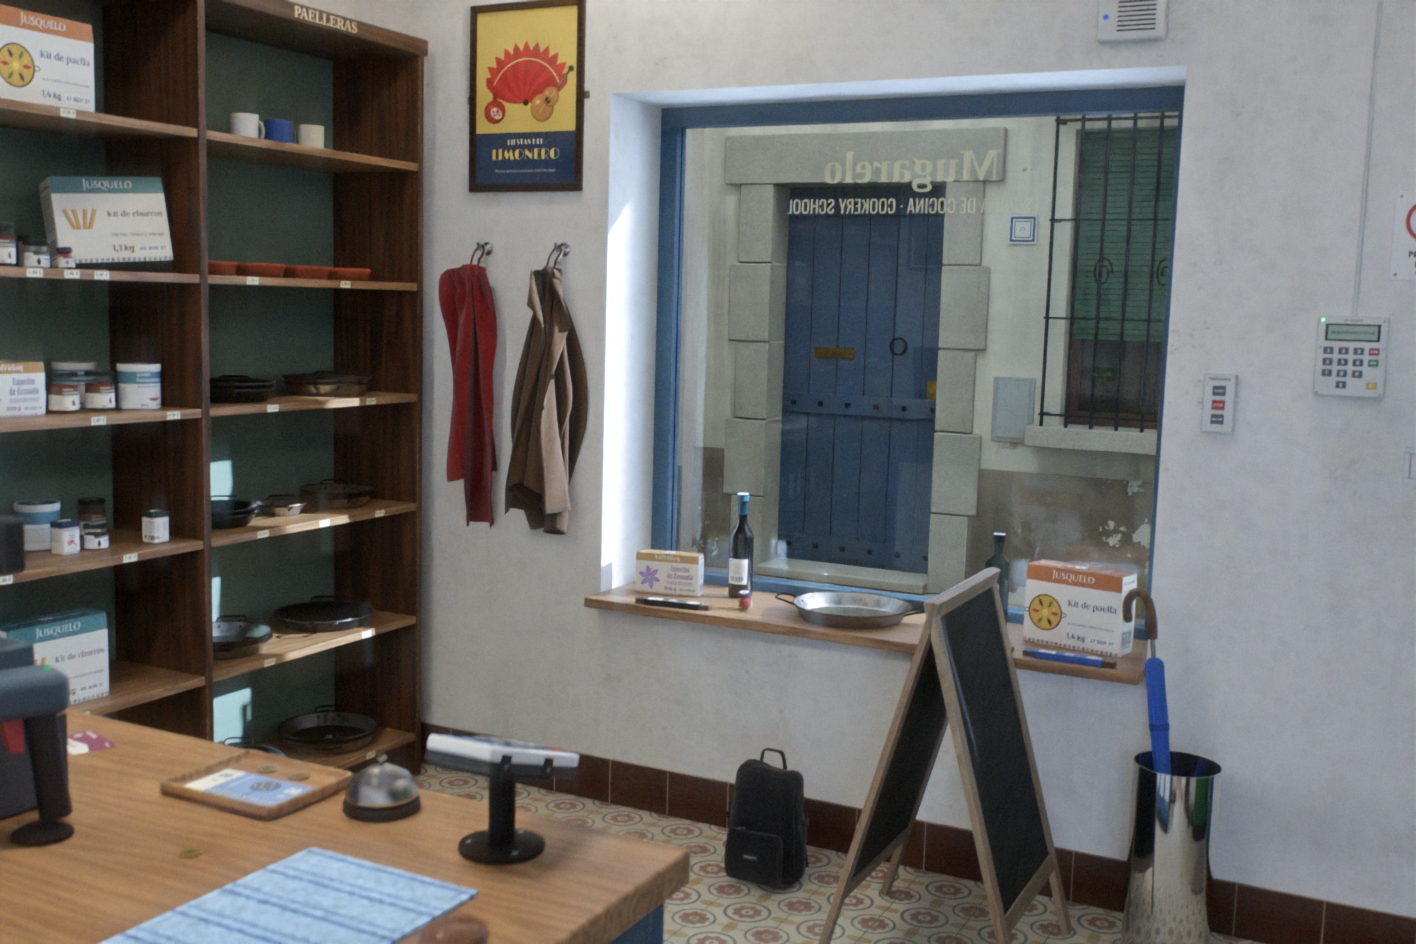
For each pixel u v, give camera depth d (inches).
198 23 137.60
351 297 175.34
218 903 51.89
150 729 72.64
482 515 175.13
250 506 156.51
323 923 50.48
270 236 166.39
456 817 61.55
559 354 162.71
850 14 147.64
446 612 179.28
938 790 151.19
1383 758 130.87
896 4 145.30
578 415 166.35
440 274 174.81
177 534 145.27
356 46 162.64
